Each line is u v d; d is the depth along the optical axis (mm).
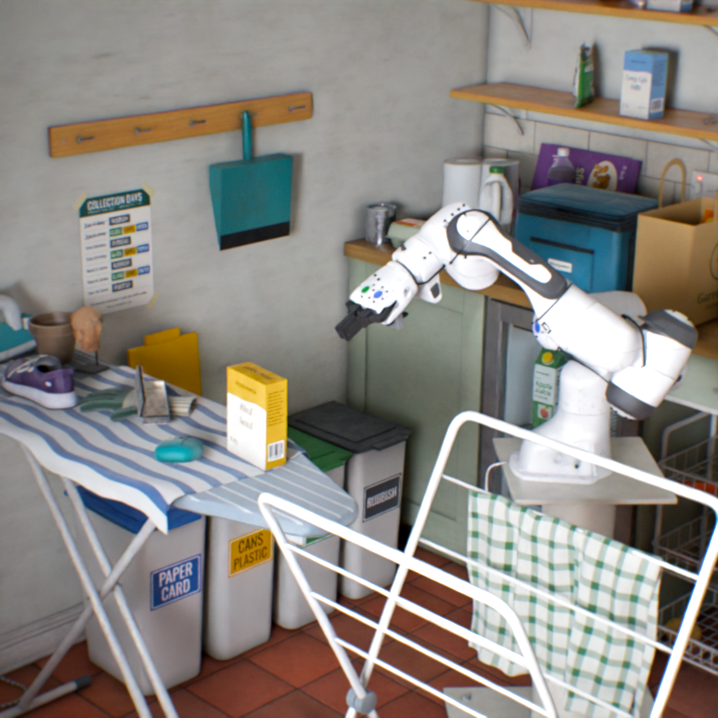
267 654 3905
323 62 4098
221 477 2774
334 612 4119
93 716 3628
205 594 3832
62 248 3641
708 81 4051
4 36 3398
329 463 3913
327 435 4089
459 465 4210
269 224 4011
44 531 3807
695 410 3872
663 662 3900
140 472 2793
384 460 4098
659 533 3844
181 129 3786
